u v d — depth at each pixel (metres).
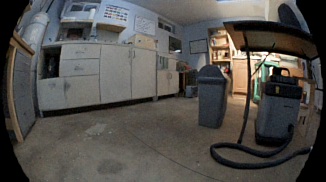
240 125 0.709
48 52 0.711
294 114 0.179
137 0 1.739
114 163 0.378
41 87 0.561
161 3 1.936
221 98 0.686
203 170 0.339
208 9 1.967
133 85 1.521
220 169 0.318
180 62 2.869
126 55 1.389
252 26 0.346
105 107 1.307
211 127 0.757
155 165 0.400
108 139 0.587
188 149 0.520
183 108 1.380
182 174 0.334
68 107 0.879
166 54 1.968
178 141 0.613
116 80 1.327
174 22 2.958
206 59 2.880
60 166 0.201
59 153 0.282
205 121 0.791
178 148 0.537
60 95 0.784
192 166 0.378
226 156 0.395
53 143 0.328
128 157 0.443
